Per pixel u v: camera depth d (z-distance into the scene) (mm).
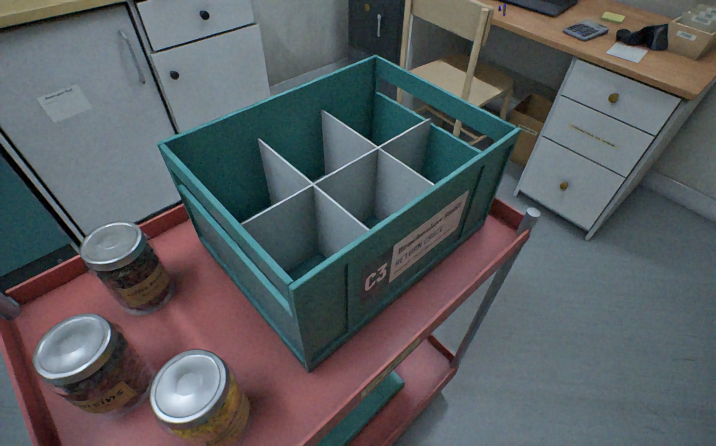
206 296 593
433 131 675
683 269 1656
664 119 1282
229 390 402
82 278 607
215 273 622
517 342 1410
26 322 556
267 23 2118
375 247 449
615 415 1254
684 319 1496
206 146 553
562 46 1391
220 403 383
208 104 1563
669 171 1893
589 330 1452
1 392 1240
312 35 2363
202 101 1538
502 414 1245
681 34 1332
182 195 574
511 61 2149
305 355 476
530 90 2210
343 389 508
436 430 1207
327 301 442
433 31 2010
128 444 458
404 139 635
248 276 516
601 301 1537
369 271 476
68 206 1434
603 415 1253
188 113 1526
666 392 1308
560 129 1561
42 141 1261
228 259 566
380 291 543
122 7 1207
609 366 1362
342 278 435
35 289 573
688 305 1538
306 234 595
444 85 1722
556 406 1266
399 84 679
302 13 2231
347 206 631
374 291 526
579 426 1228
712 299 1560
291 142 664
